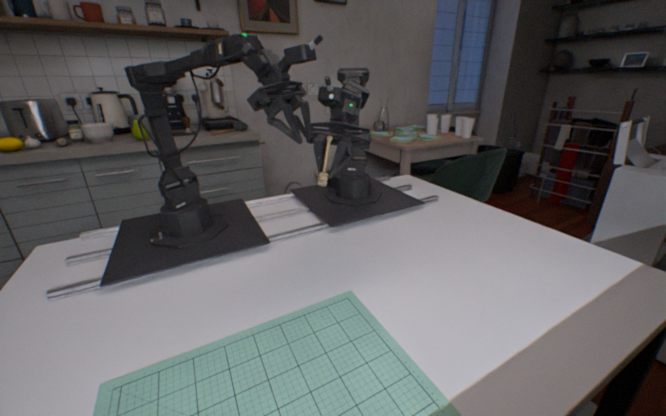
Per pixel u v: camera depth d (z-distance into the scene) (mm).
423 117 2955
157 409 418
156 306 616
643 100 3052
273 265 750
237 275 713
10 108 1306
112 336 544
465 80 3434
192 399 431
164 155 744
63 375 472
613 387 797
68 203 1322
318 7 2137
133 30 1529
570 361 485
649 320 566
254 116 2156
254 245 792
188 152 1495
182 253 759
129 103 1772
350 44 2343
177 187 815
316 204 1054
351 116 651
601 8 3202
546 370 471
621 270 714
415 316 582
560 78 3653
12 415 415
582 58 3426
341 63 2356
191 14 1790
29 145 1249
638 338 527
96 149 1283
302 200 1091
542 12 3333
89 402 431
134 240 825
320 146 622
